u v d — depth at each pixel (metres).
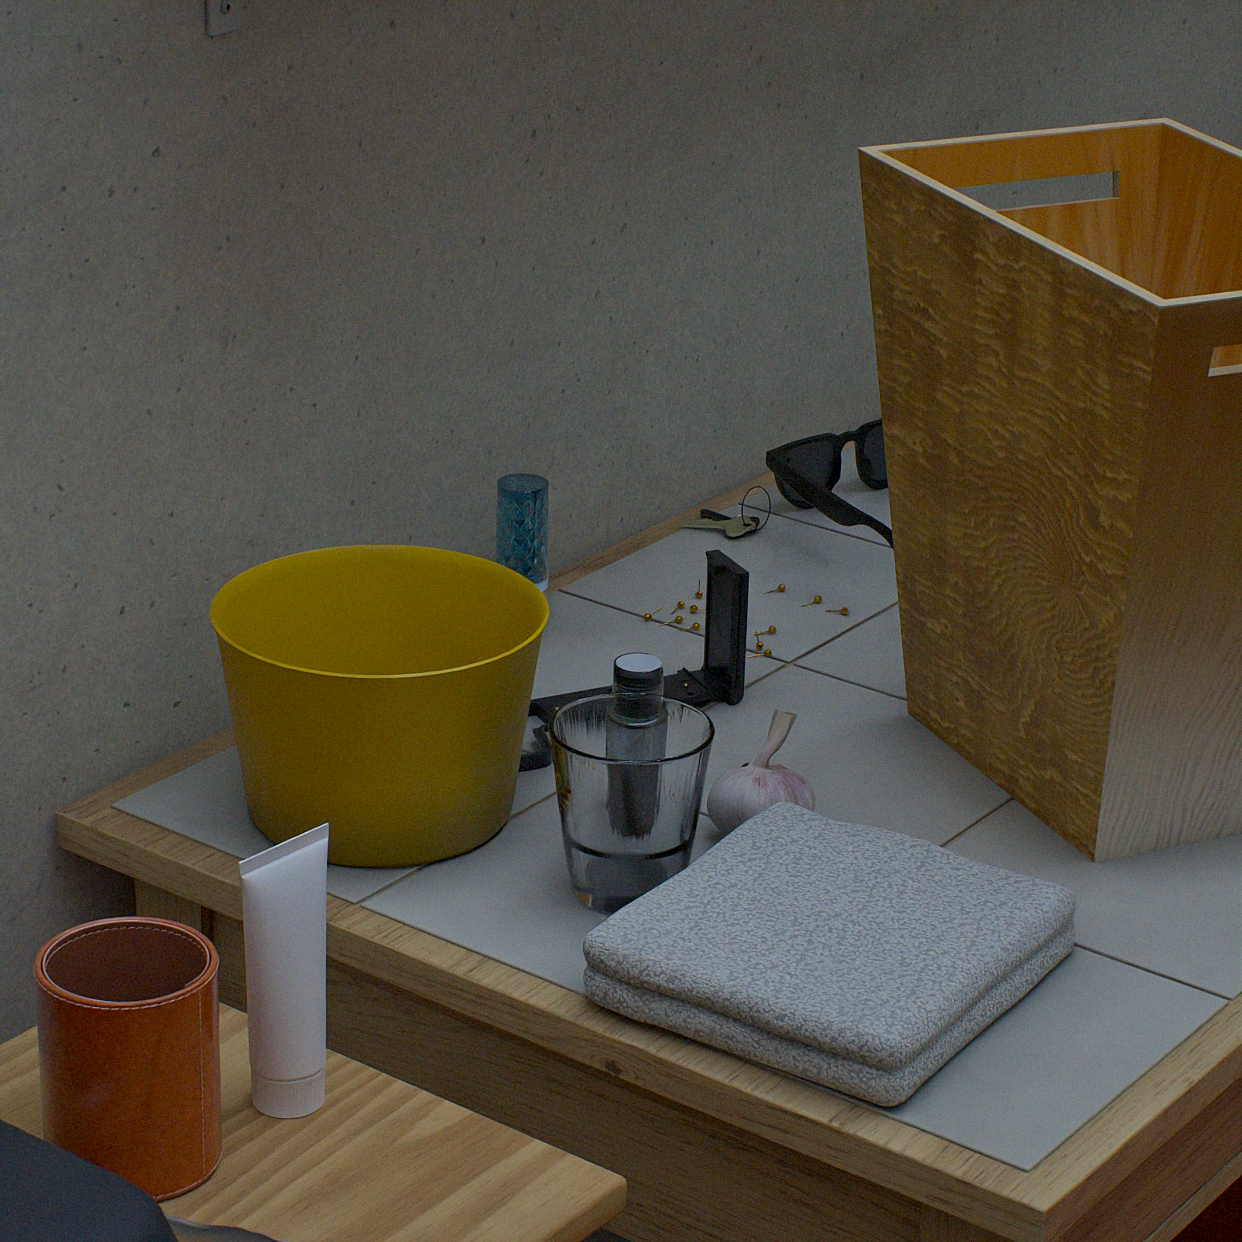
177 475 1.806
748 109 2.168
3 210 1.648
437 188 1.925
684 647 2.005
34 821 1.786
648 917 1.604
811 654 2.000
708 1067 1.556
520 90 1.964
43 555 1.737
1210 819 1.775
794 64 2.198
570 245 2.046
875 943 1.586
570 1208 1.435
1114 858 1.760
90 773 1.812
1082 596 1.703
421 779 1.702
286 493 1.886
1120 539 1.654
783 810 1.715
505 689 1.708
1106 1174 1.496
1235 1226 2.319
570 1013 1.599
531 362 2.045
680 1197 1.641
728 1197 1.621
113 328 1.735
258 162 1.793
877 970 1.562
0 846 1.769
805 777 1.843
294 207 1.826
